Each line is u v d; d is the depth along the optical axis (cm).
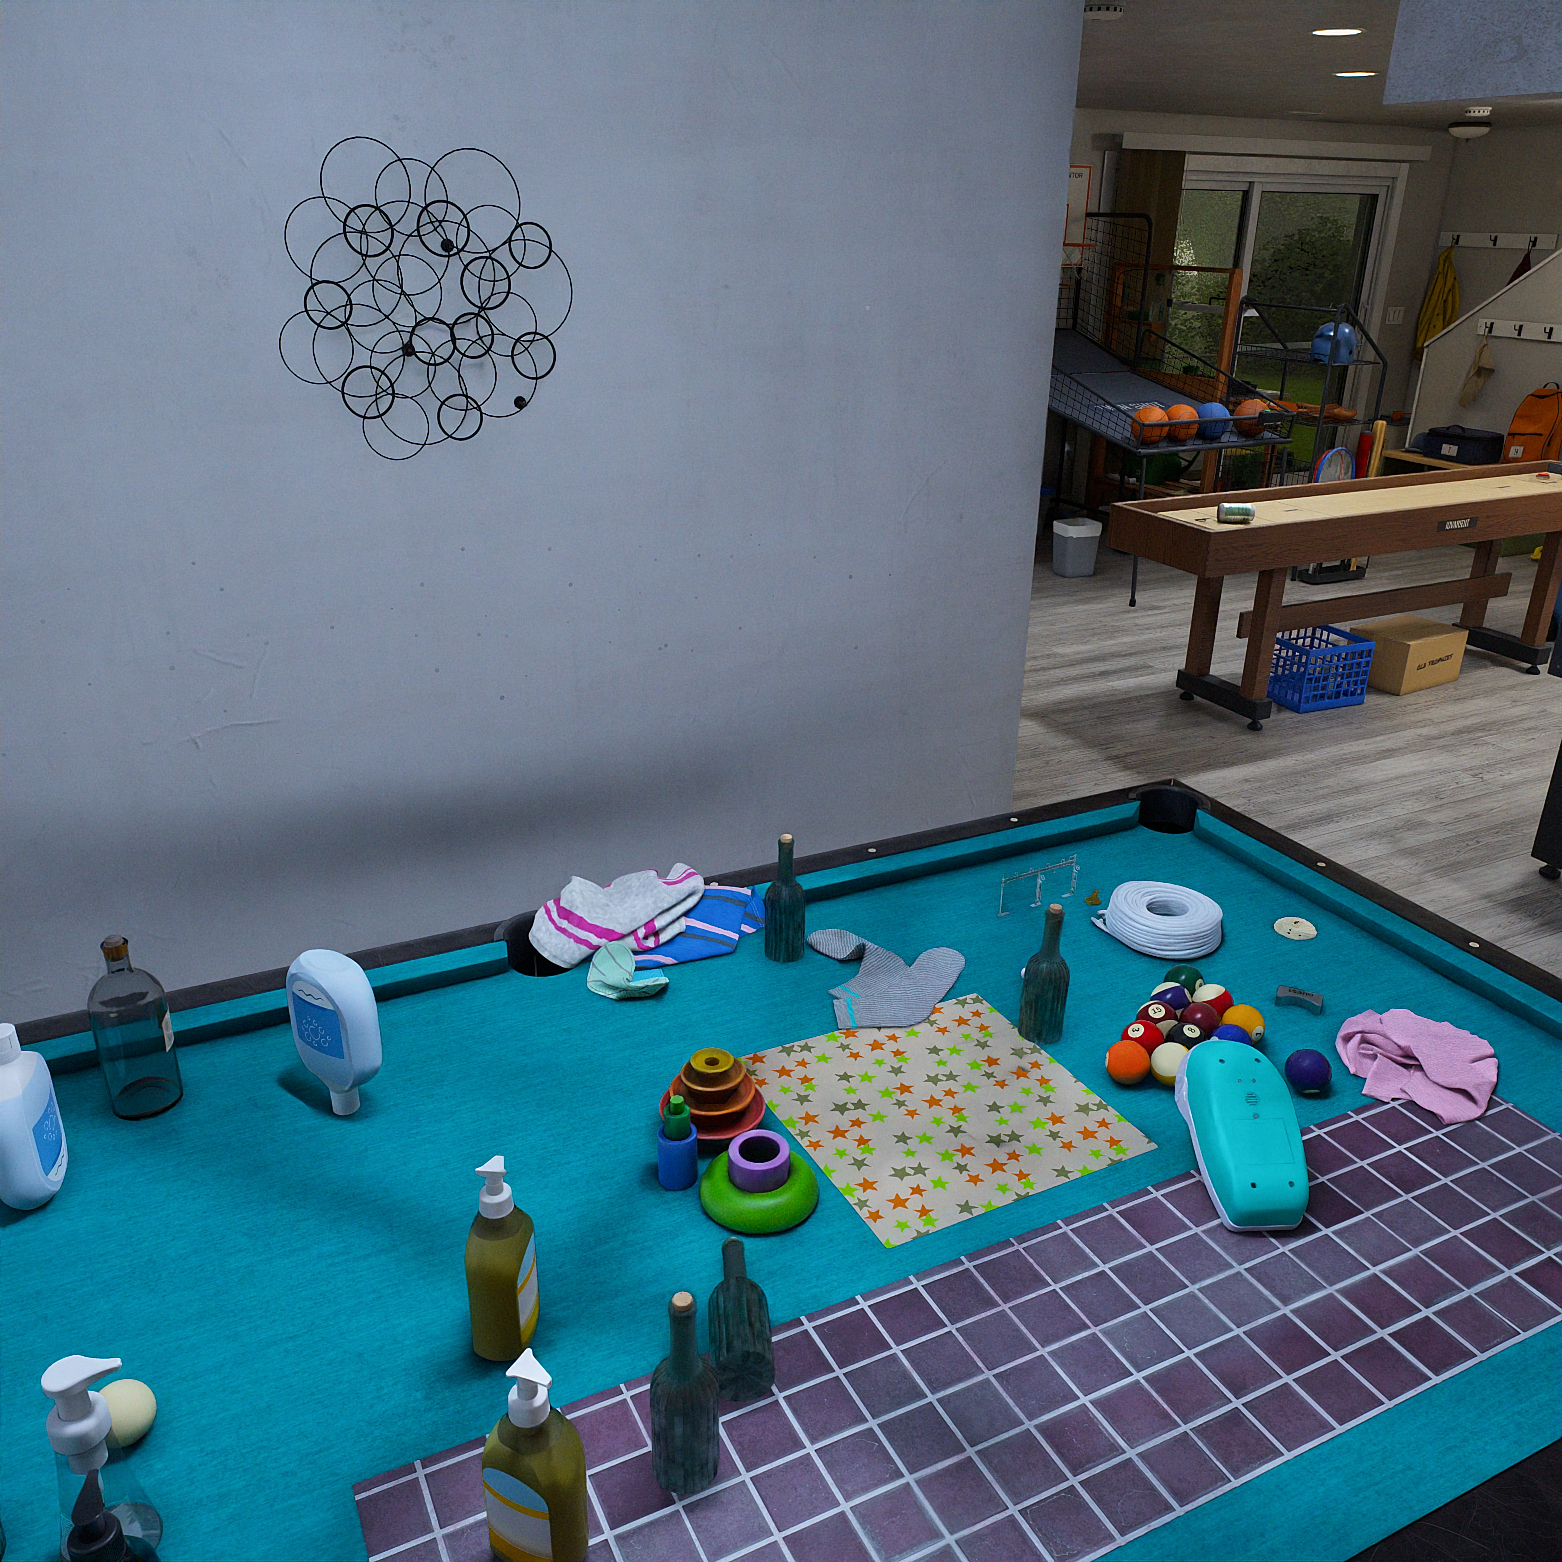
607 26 253.6
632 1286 138.1
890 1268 141.0
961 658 347.1
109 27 219.6
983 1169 155.6
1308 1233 146.5
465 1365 128.4
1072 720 508.1
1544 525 524.4
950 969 195.5
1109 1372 128.6
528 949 202.6
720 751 324.3
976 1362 129.5
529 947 202.6
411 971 186.7
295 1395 124.9
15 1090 141.6
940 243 301.2
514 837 307.6
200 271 238.2
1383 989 193.3
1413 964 199.9
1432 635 542.0
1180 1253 143.4
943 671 346.0
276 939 290.6
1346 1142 161.1
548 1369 128.1
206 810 273.6
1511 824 425.9
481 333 263.7
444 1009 185.2
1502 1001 188.1
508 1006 186.1
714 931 201.6
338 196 243.7
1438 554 768.5
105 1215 146.7
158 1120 162.0
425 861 299.8
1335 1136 162.1
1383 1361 130.3
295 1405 123.9
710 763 324.3
